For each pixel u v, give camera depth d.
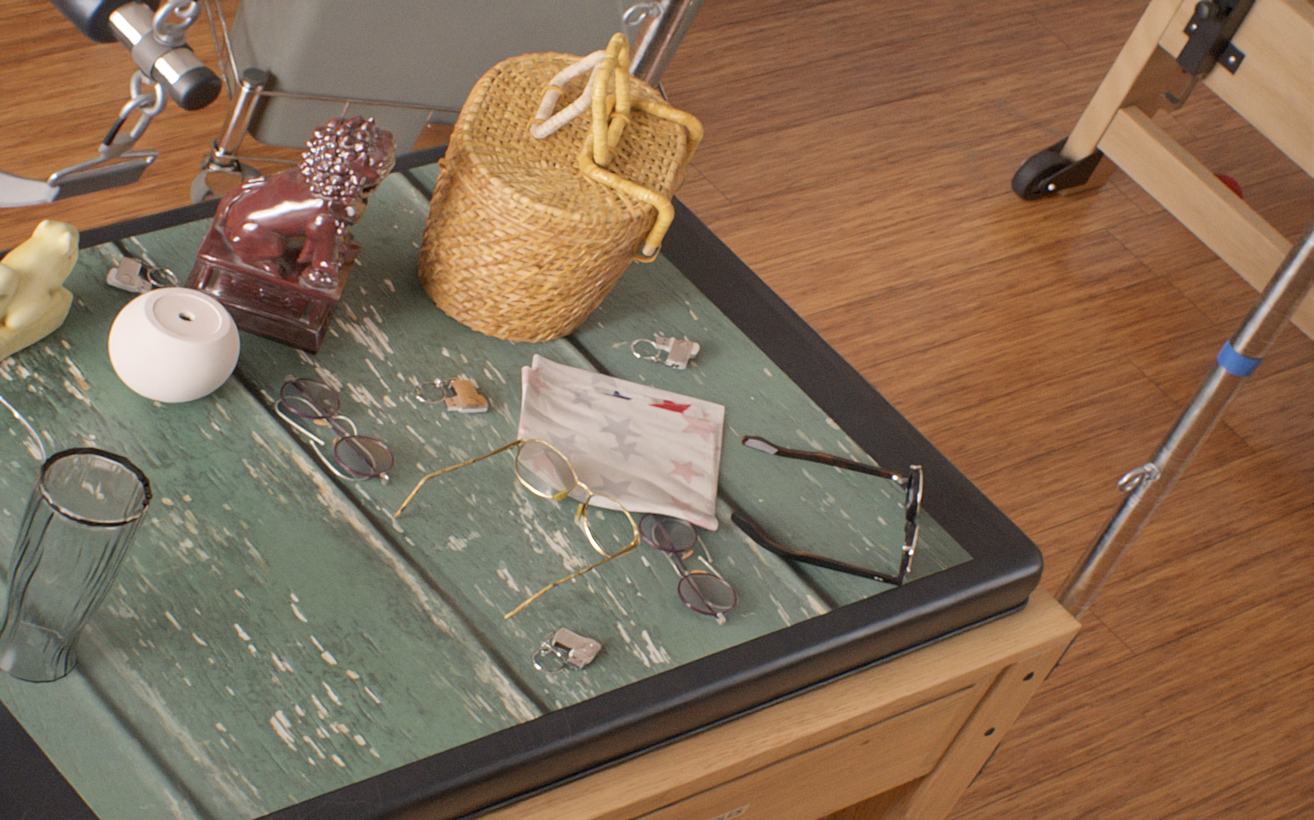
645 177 3.138
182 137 4.283
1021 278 4.577
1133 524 3.196
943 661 3.161
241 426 3.014
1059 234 4.670
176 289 2.983
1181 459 3.137
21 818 2.643
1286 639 4.224
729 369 3.256
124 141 2.067
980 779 3.903
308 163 2.992
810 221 4.530
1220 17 4.409
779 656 3.015
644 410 3.174
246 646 2.836
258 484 2.970
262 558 2.911
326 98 4.066
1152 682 4.099
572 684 2.913
